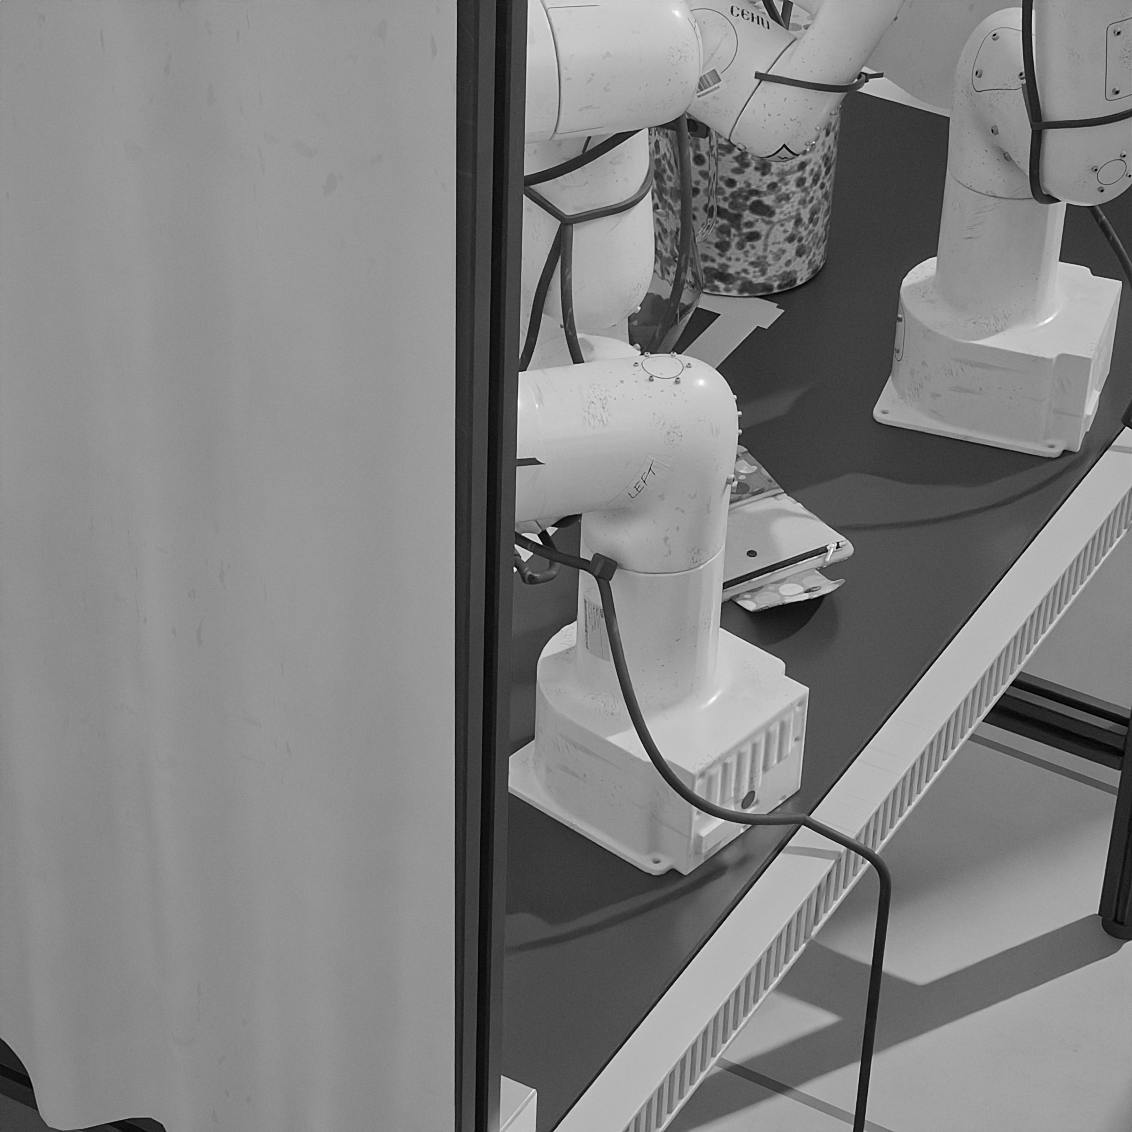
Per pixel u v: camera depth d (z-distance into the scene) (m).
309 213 1.341
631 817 1.892
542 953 1.844
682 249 1.852
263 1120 1.692
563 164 1.851
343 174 1.327
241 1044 1.662
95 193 1.408
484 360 1.378
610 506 1.809
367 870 1.541
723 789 1.888
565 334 1.866
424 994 1.580
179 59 1.341
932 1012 2.833
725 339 2.358
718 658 1.933
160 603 1.498
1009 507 2.202
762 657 1.941
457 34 1.286
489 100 1.308
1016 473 2.234
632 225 1.881
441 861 1.521
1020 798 3.063
